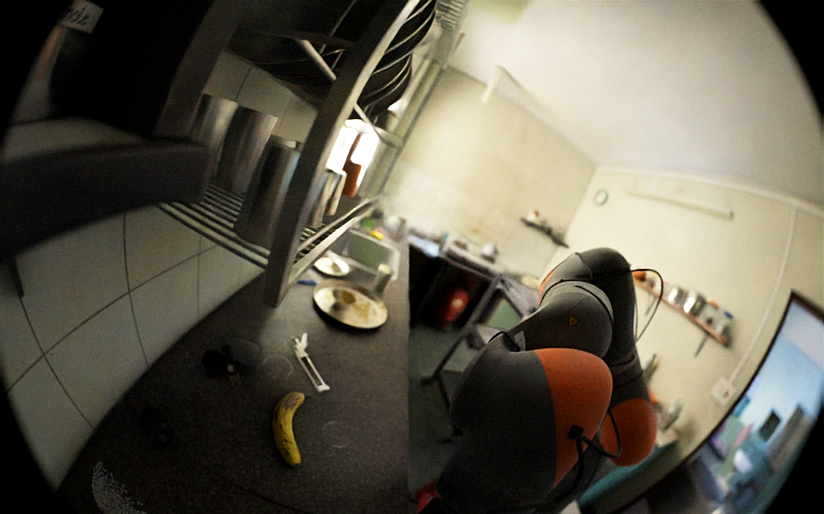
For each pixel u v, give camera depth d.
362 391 0.560
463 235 2.755
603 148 2.003
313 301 0.803
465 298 2.526
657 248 1.410
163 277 0.297
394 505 0.309
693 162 1.005
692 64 0.392
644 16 0.391
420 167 2.505
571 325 0.275
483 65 1.824
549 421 0.150
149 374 0.259
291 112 0.516
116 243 0.168
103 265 0.147
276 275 0.179
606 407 0.153
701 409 0.580
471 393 0.201
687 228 1.130
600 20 0.624
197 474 0.182
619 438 0.182
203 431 0.258
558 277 0.467
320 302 0.815
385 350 0.753
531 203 2.649
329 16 0.177
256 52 0.180
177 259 0.329
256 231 0.222
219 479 0.202
